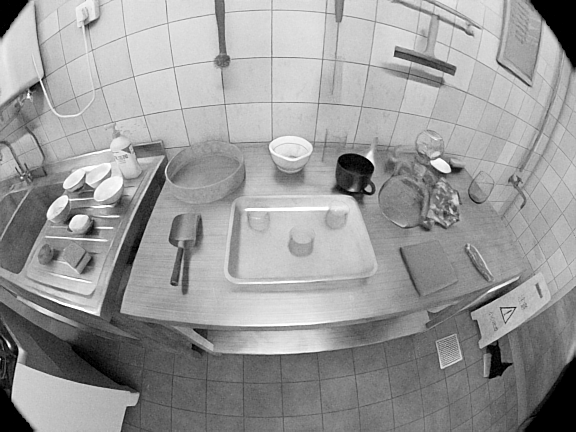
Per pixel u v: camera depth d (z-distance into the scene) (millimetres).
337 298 430
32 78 342
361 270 466
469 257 479
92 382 551
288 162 629
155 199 959
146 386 870
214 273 465
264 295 435
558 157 576
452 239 523
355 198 624
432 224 545
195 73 577
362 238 502
